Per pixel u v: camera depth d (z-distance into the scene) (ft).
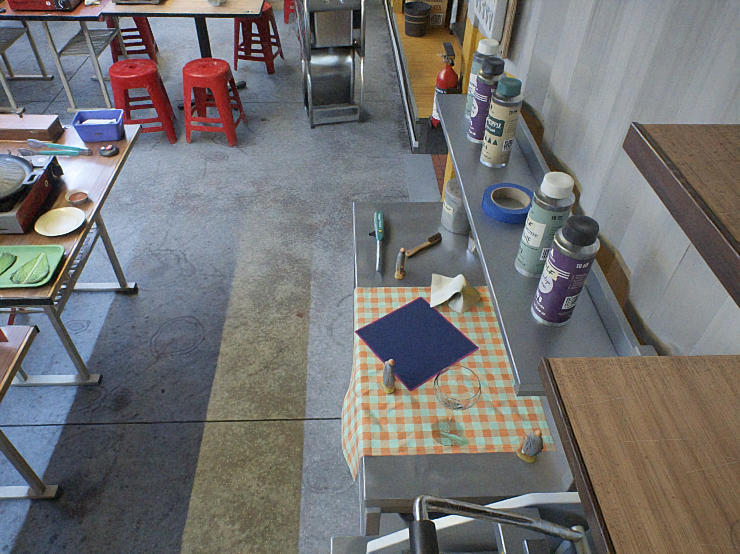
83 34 13.138
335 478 6.617
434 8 14.900
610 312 3.014
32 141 7.204
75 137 7.496
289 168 11.527
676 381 2.079
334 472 6.672
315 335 8.236
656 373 2.104
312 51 12.612
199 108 12.689
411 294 4.944
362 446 3.845
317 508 6.349
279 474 6.637
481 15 5.677
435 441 3.887
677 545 1.642
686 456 1.854
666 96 2.915
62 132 7.584
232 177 11.234
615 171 3.350
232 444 6.909
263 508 6.334
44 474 6.567
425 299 4.902
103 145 7.363
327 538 6.109
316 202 10.677
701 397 2.029
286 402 7.375
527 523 2.204
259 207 10.516
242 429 7.065
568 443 1.894
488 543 2.755
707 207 1.190
